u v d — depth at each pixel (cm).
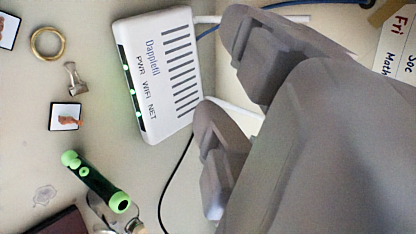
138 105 35.2
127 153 38.9
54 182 32.3
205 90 47.3
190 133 47.4
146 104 35.3
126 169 39.5
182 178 49.0
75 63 29.9
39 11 26.7
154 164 43.2
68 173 33.3
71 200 34.5
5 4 24.8
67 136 32.1
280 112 5.2
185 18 36.2
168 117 38.6
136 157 40.2
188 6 36.4
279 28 9.0
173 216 50.0
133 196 41.8
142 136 38.8
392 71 29.4
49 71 28.8
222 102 42.4
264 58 8.4
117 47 32.8
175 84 37.9
